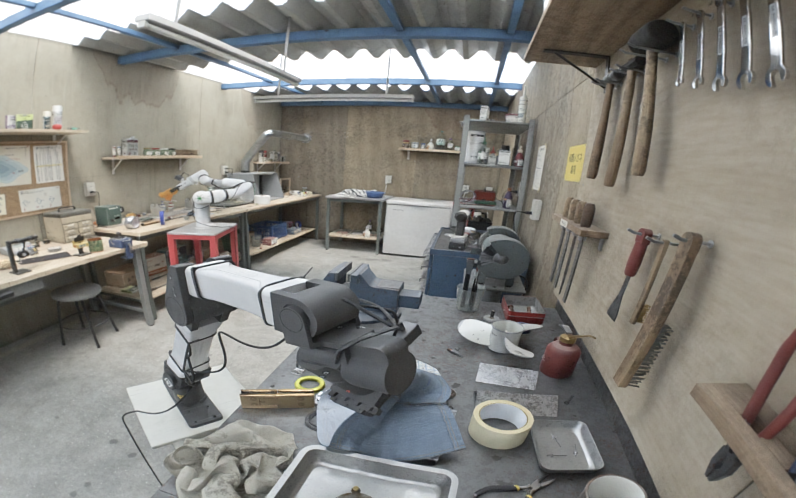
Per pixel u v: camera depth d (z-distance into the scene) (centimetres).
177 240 331.3
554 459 49.8
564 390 70.1
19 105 158.0
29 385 143.0
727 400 25.6
